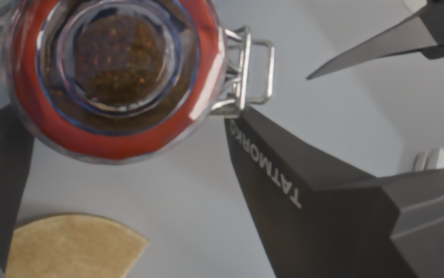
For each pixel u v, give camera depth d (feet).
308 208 0.240
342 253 0.211
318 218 0.231
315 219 0.234
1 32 0.223
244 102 0.291
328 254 0.222
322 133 1.259
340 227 0.213
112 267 0.543
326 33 1.533
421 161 1.576
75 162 0.648
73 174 0.633
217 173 0.899
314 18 1.515
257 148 0.300
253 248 0.868
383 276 0.179
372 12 1.903
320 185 0.242
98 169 0.679
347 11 1.728
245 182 0.319
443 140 1.876
